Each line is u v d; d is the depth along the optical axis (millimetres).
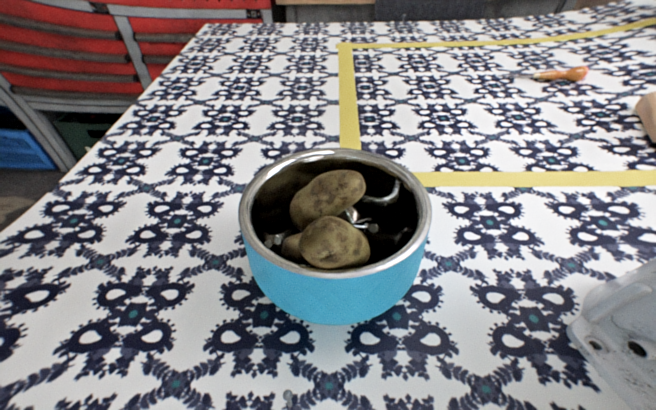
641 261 451
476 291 419
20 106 1806
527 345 370
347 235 300
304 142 666
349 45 1048
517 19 1187
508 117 720
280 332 384
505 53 976
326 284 301
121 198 553
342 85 846
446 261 452
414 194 379
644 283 326
